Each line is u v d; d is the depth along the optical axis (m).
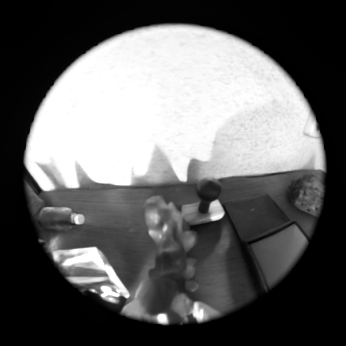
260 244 0.085
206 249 0.103
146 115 0.145
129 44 0.077
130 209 0.158
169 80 0.116
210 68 0.106
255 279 0.061
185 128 0.162
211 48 0.087
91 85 0.102
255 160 0.209
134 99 0.128
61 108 0.109
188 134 0.169
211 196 0.097
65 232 0.107
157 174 0.213
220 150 0.190
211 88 0.125
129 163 0.192
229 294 0.058
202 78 0.116
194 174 0.220
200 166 0.209
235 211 0.141
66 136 0.141
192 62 0.101
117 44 0.074
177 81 0.118
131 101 0.129
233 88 0.123
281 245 0.075
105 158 0.180
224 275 0.075
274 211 0.127
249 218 0.127
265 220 0.118
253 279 0.064
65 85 0.090
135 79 0.110
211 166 0.211
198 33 0.073
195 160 0.200
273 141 0.180
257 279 0.059
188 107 0.142
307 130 0.147
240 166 0.216
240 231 0.113
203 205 0.118
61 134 0.136
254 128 0.163
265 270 0.061
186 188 0.198
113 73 0.099
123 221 0.138
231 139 0.177
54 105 0.102
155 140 0.171
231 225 0.126
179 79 0.116
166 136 0.168
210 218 0.124
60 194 0.182
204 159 0.200
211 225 0.130
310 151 0.200
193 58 0.097
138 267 0.087
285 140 0.178
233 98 0.133
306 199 0.100
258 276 0.059
